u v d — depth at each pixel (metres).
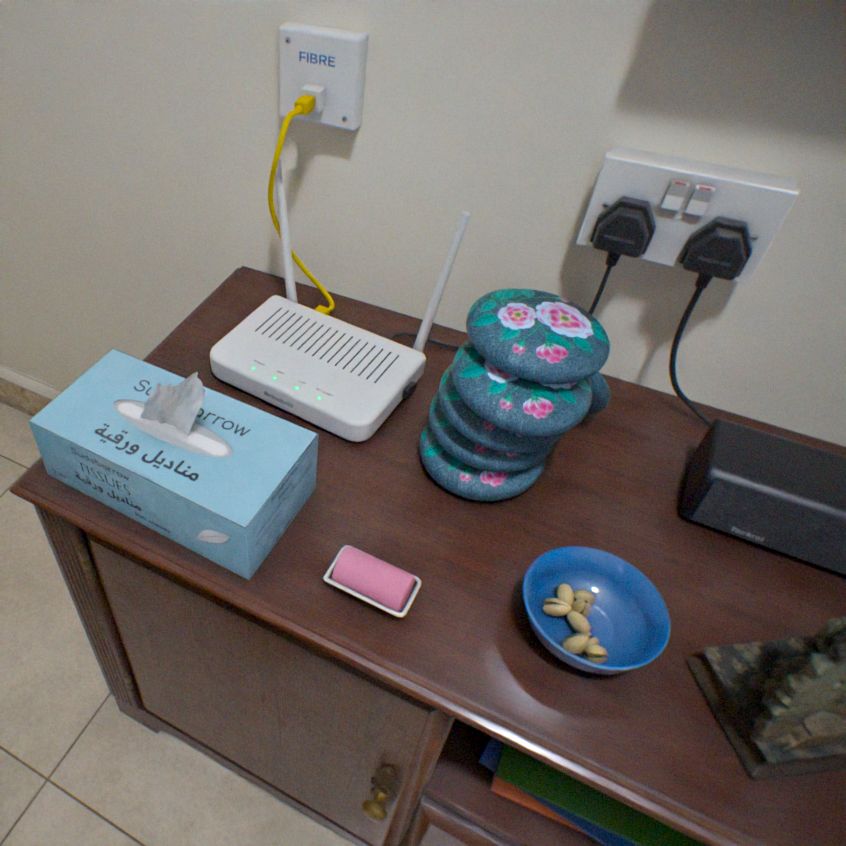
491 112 0.680
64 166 1.021
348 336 0.780
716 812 0.472
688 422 0.719
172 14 0.783
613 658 0.536
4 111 1.011
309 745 0.759
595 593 0.575
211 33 0.774
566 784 0.699
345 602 0.589
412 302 0.866
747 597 0.582
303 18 0.713
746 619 0.568
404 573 0.571
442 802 0.715
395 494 0.666
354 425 0.691
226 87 0.807
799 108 0.561
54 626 1.188
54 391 1.442
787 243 0.625
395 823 0.787
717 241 0.601
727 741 0.504
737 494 0.588
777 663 0.517
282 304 0.824
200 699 0.845
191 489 0.581
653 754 0.499
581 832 0.683
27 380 1.469
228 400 0.653
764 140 0.586
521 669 0.545
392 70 0.701
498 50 0.642
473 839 0.708
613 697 0.528
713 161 0.613
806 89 0.551
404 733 0.621
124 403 0.656
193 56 0.803
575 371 0.548
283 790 0.910
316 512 0.654
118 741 1.054
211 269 1.004
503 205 0.732
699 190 0.599
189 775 1.018
